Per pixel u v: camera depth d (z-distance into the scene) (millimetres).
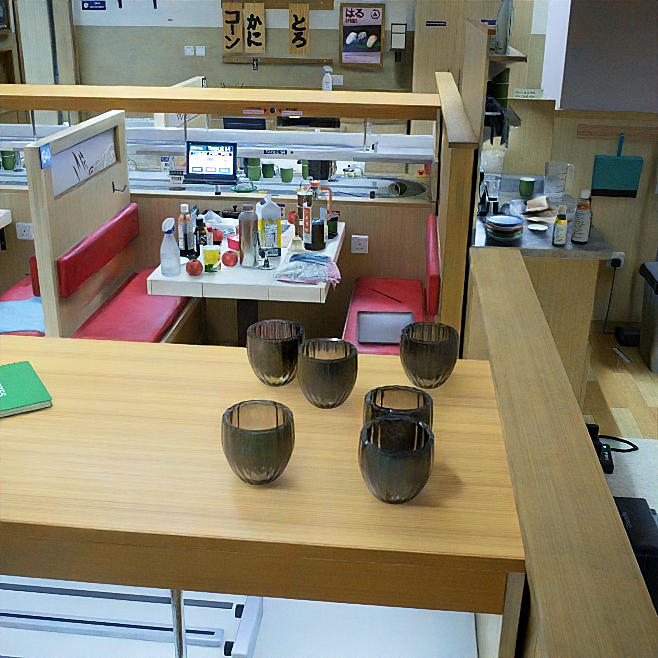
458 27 7192
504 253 1802
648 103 4387
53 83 8077
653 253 4650
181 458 1034
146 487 973
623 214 4586
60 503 940
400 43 7651
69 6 7816
